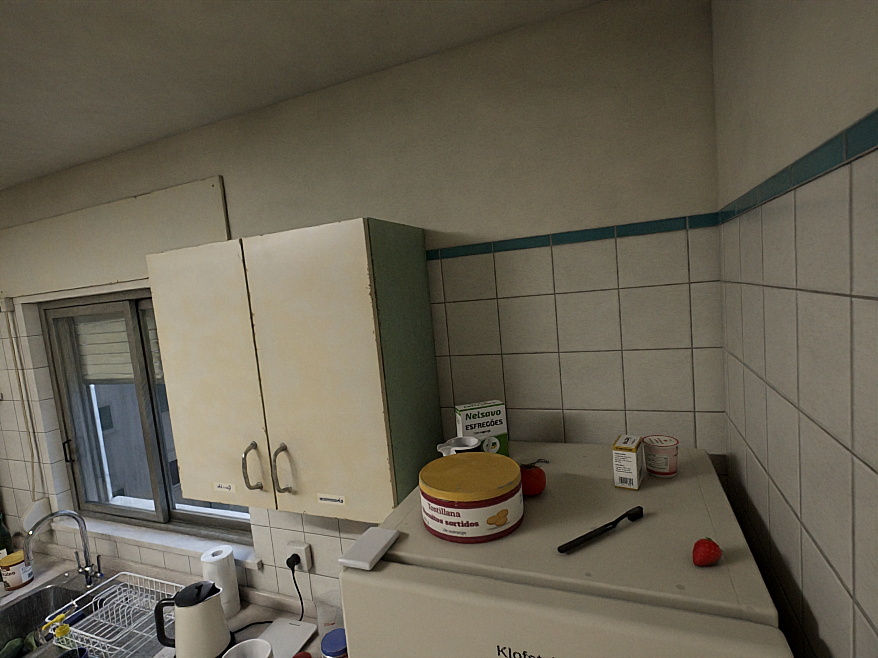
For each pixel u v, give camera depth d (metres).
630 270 1.086
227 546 1.683
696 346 1.053
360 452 1.060
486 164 1.185
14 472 2.264
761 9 0.635
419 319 1.213
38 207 1.925
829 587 0.509
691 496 0.822
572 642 0.571
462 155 1.206
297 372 1.102
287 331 1.098
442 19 1.048
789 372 0.601
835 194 0.444
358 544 0.745
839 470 0.468
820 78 0.463
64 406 2.149
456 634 0.634
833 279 0.458
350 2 0.956
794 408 0.589
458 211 1.229
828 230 0.463
